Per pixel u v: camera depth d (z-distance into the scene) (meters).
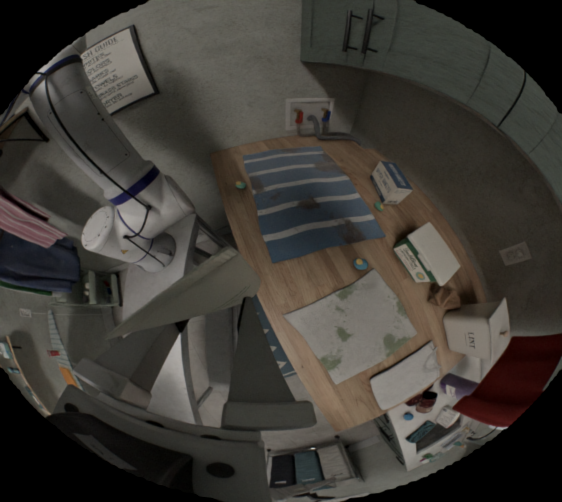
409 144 0.503
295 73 0.369
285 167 0.606
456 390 0.181
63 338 0.437
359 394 0.270
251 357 0.055
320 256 0.455
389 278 0.422
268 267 0.444
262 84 0.401
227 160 0.644
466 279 0.398
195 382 0.954
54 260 0.440
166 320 0.051
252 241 0.477
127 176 0.234
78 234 0.668
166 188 0.327
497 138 0.148
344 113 0.636
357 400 0.260
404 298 0.393
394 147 0.587
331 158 0.634
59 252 0.493
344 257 0.453
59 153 0.219
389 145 0.606
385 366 0.307
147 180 0.272
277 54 0.264
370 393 0.267
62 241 0.535
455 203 0.439
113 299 1.189
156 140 0.484
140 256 0.398
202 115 0.467
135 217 0.310
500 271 0.291
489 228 0.321
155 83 0.240
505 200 0.226
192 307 0.057
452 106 0.214
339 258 0.452
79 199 0.485
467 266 0.420
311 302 0.402
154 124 0.408
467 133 0.241
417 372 0.274
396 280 0.418
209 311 0.079
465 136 0.256
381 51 0.104
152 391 0.289
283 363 1.081
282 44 0.216
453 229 0.490
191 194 0.917
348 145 0.699
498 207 0.262
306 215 0.508
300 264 0.447
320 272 0.436
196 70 0.257
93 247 0.250
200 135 0.562
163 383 0.317
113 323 1.131
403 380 0.269
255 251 0.464
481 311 0.227
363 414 0.227
